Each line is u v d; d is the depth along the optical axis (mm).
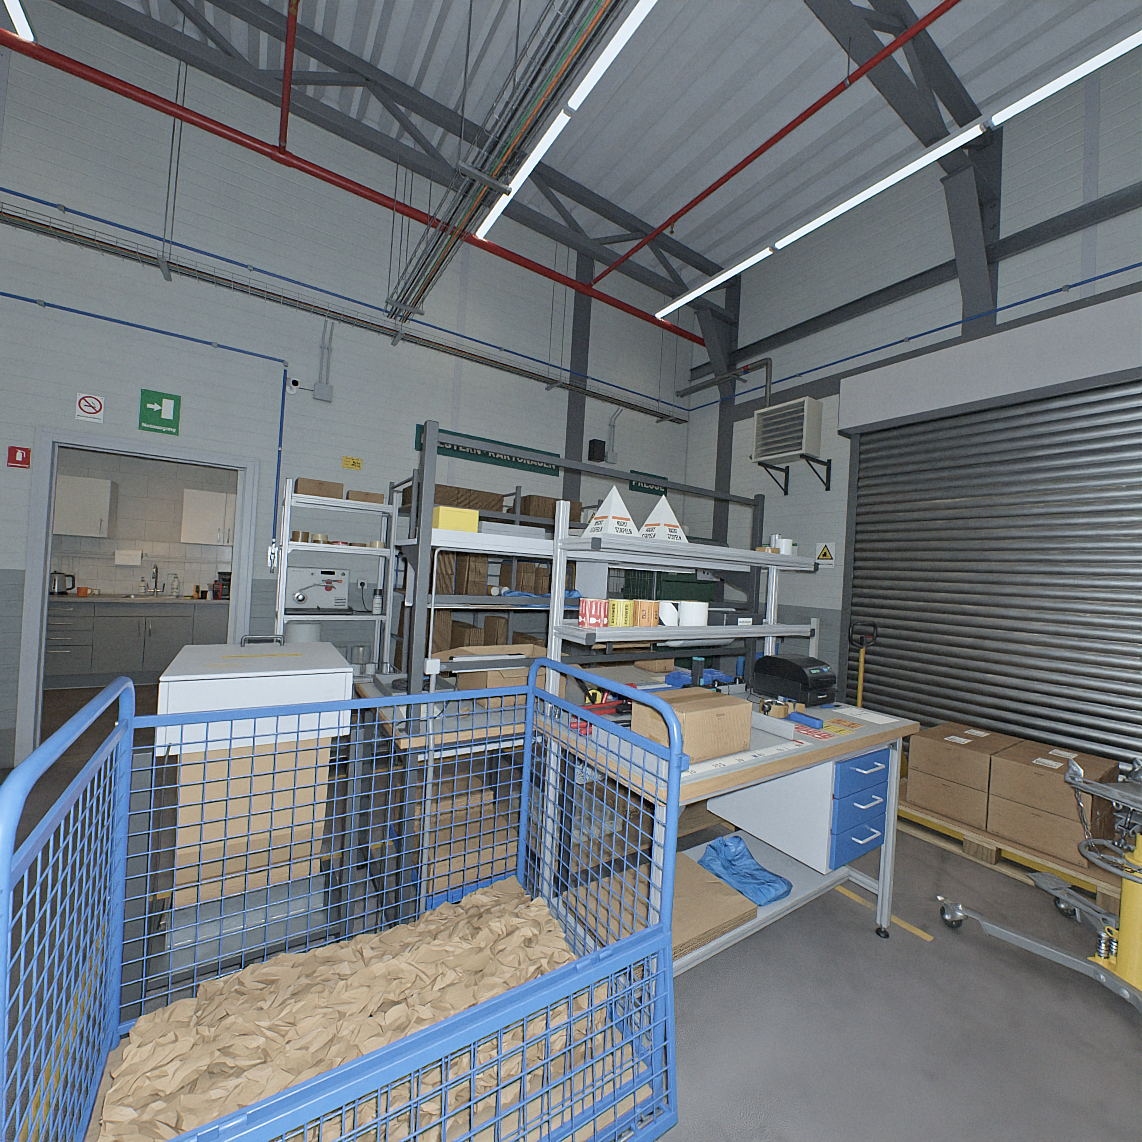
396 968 1206
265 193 3679
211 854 1404
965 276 3658
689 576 5145
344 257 3993
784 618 4940
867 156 4069
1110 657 2962
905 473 3995
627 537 1717
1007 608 3400
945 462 3754
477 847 1973
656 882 1312
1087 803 2349
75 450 5131
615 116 3899
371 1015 1067
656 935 1055
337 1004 1102
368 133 3466
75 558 5150
